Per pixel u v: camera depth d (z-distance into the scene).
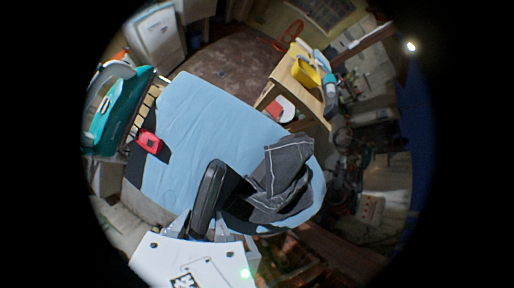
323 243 0.200
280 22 1.158
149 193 0.103
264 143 0.230
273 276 0.310
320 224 1.564
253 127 0.223
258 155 0.220
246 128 0.216
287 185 0.123
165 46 0.384
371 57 0.723
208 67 0.968
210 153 0.178
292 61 0.400
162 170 0.129
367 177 1.503
